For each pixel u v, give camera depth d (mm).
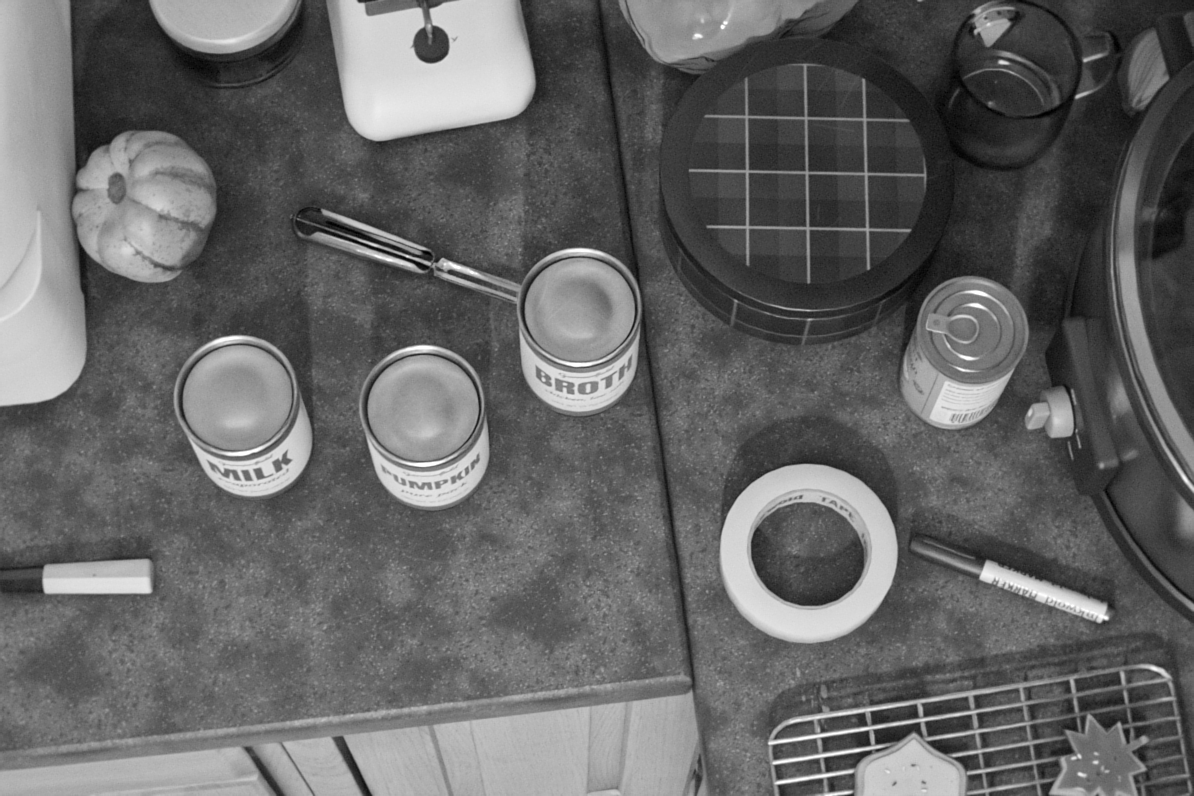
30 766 1633
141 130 1735
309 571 1645
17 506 1655
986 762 1615
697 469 1670
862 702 1625
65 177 1649
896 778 1584
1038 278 1713
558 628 1637
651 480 1667
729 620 1640
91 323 1693
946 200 1650
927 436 1679
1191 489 1476
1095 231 1614
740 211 1646
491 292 1698
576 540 1654
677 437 1676
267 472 1602
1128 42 1766
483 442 1599
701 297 1687
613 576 1648
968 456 1675
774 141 1661
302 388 1682
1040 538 1659
